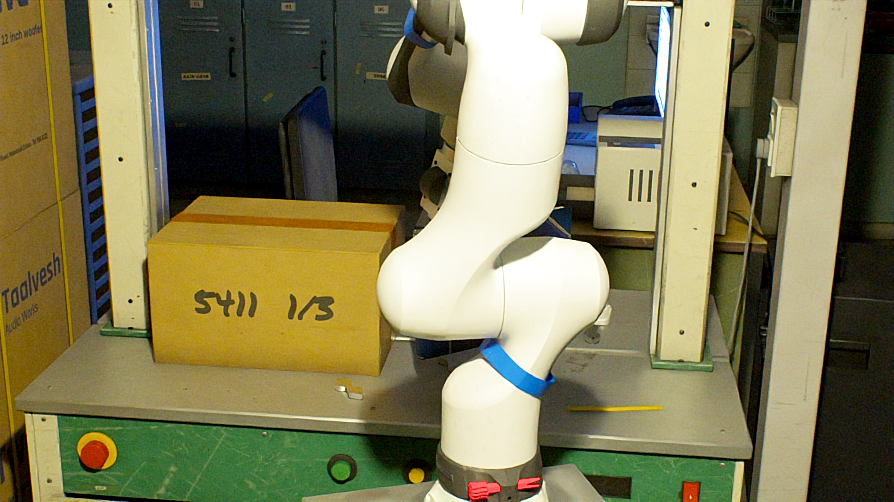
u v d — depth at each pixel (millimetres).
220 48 5363
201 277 1897
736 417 1794
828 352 2705
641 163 2607
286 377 1904
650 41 5480
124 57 1912
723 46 1802
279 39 5321
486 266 1276
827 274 2400
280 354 1921
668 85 1848
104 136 1956
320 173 3345
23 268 2144
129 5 1886
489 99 1177
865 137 5073
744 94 5612
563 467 1675
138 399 1820
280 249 1867
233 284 1894
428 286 1293
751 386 3150
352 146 5431
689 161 1860
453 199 1267
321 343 1908
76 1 5475
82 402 1810
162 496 1856
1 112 2037
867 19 5043
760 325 2999
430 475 1788
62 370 1916
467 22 1196
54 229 2262
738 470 1734
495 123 1184
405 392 1858
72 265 2350
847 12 2244
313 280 1877
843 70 2276
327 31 5286
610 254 2678
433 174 1741
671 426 1763
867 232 5234
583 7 1202
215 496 1846
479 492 1350
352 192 5550
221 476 1834
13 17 2060
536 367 1344
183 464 1835
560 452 1757
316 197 3258
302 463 1811
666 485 1754
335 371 1919
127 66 1916
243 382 1884
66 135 2293
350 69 5325
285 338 1911
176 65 5410
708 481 1744
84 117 2673
